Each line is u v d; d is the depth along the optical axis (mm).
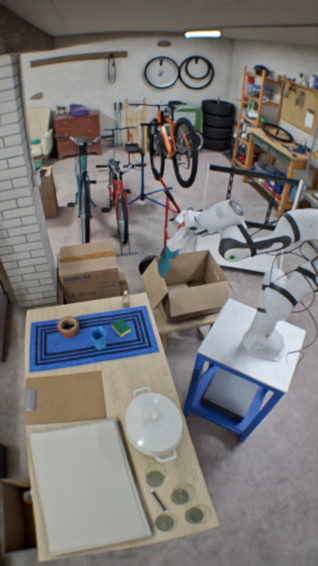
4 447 1666
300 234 983
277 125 3816
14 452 1666
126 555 1246
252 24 1923
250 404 1754
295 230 975
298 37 2227
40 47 2449
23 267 2305
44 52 3947
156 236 3394
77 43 3991
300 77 3088
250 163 4426
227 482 1600
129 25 2897
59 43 3906
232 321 1532
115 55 4293
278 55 3440
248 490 1549
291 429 1845
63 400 1190
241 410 1726
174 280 2262
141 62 4516
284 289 1122
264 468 1653
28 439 1049
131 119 4818
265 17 1481
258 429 1864
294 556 1216
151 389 1253
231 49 4567
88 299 2179
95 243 2226
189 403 1793
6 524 1110
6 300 2483
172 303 1862
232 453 1746
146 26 3075
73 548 734
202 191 4221
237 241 1020
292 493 1499
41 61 4024
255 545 1276
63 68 4259
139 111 5203
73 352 1365
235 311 1581
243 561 1215
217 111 4895
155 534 809
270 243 994
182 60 4620
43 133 4722
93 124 4772
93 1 1262
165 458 1035
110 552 1254
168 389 1254
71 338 1421
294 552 1230
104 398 1213
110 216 3675
